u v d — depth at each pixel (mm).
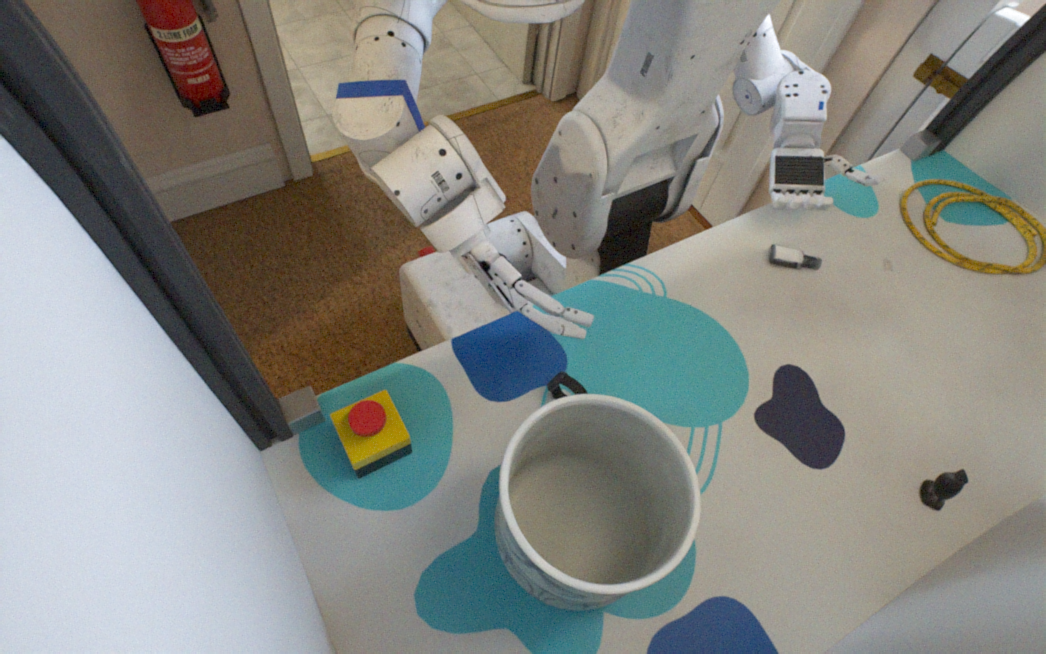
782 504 719
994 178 1057
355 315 1727
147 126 1609
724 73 721
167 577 254
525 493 685
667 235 1992
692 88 714
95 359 285
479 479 705
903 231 984
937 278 935
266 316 1702
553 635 624
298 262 1811
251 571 405
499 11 527
